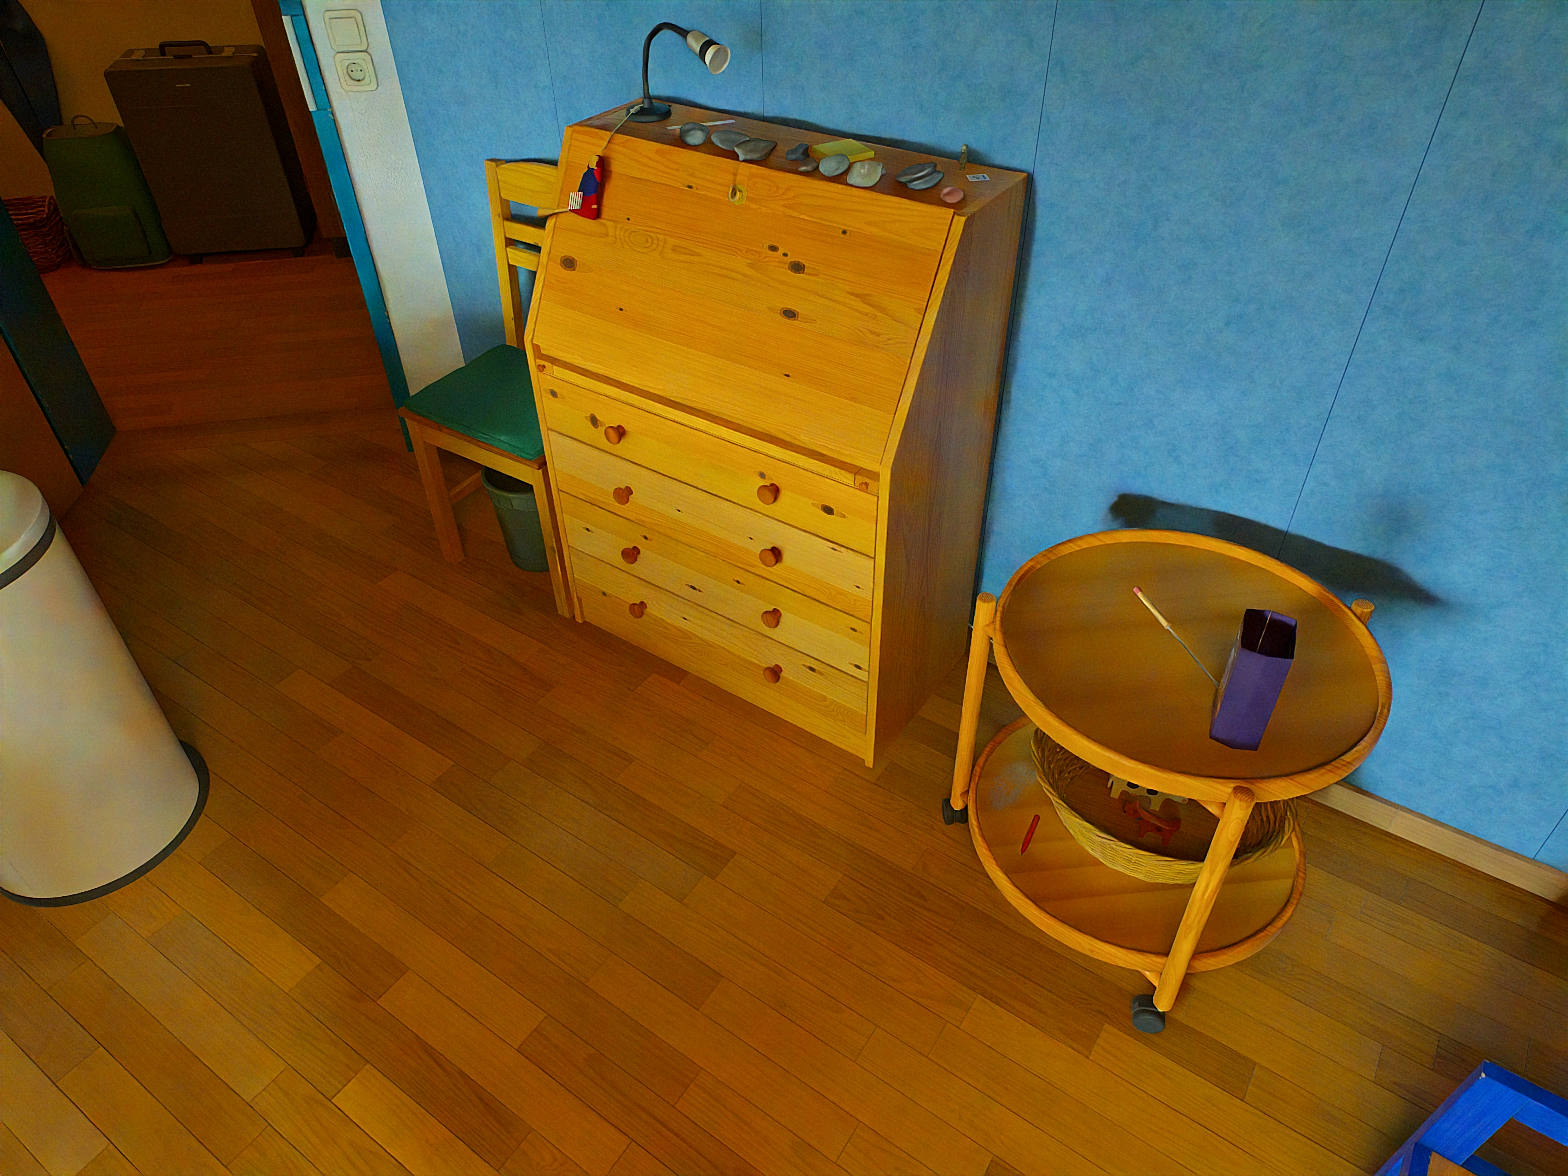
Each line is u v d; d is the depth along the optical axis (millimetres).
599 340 1949
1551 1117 1165
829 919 1871
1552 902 1889
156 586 2604
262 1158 1589
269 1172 1574
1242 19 1461
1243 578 1731
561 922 1875
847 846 1989
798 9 1817
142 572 2649
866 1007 1747
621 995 1769
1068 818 1754
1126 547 1798
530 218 2468
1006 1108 1623
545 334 2012
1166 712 1508
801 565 1925
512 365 2477
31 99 3865
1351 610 1639
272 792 2110
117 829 1896
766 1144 1587
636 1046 1703
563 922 1875
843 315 1697
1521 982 1776
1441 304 1507
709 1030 1721
